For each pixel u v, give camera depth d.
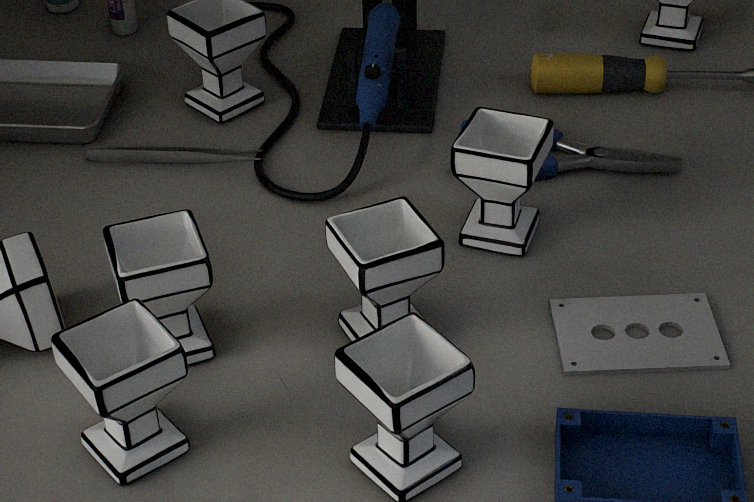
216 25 0.972
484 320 0.790
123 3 1.055
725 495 0.659
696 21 1.044
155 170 0.921
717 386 0.742
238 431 0.724
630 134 0.942
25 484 0.698
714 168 0.907
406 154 0.929
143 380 0.660
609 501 0.658
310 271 0.830
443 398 0.650
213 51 0.923
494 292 0.810
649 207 0.874
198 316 0.784
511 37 1.054
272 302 0.808
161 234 0.759
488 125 0.838
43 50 1.057
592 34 1.055
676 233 0.851
